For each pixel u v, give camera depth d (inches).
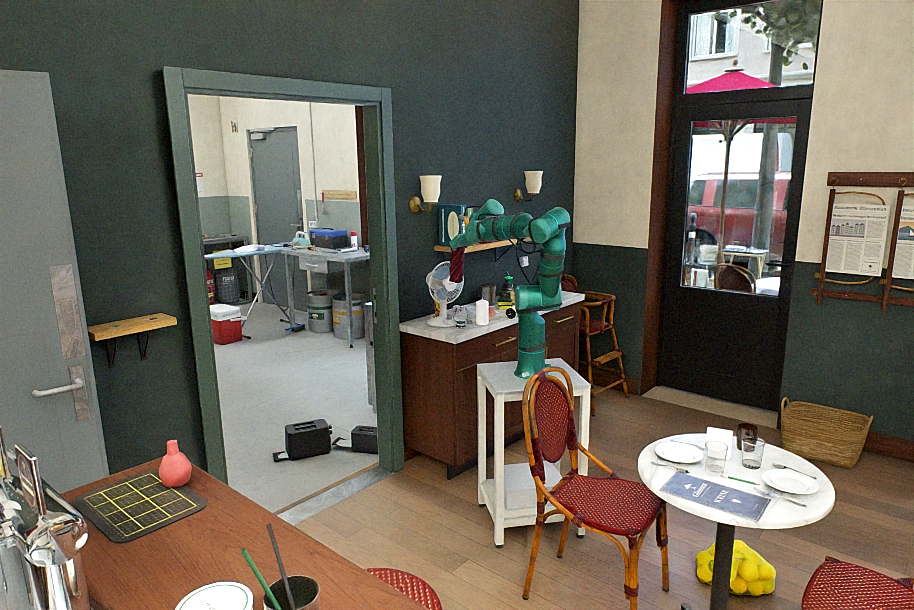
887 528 119.78
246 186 308.44
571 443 105.85
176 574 40.29
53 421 83.58
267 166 295.76
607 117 179.07
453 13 141.11
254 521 46.08
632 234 180.44
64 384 83.80
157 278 99.54
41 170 78.31
